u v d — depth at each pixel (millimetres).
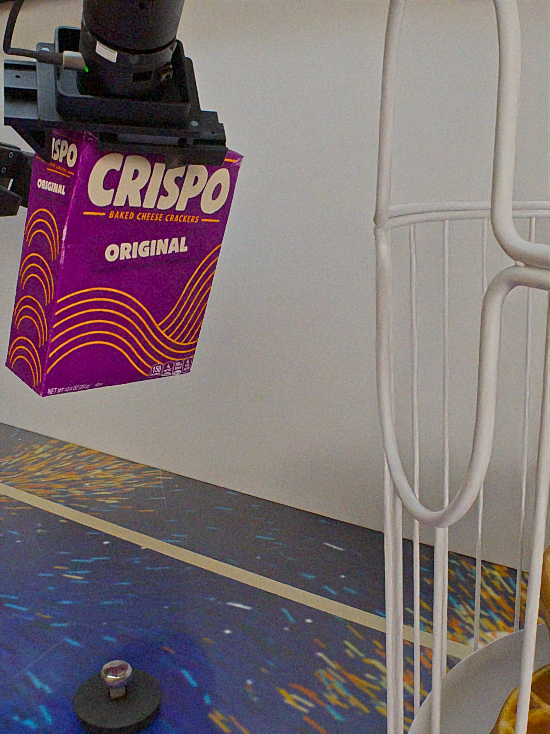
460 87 566
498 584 605
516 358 590
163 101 475
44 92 449
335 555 650
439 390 631
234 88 673
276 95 652
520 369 590
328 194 646
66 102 434
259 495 762
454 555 652
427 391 637
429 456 649
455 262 599
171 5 395
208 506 741
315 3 614
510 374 595
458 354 615
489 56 550
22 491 765
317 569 626
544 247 142
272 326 708
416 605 366
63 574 610
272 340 711
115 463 844
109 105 443
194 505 742
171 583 601
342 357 675
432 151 589
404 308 632
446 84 572
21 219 864
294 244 676
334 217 648
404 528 679
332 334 675
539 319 573
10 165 630
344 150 629
